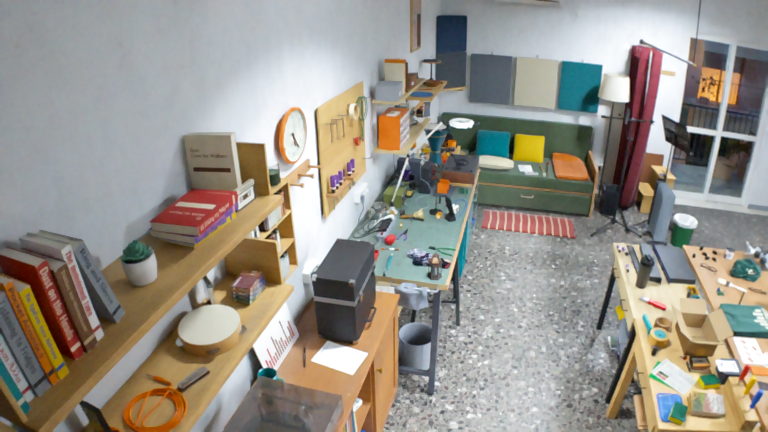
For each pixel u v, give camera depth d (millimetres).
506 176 5201
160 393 1146
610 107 5364
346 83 2676
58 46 862
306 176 2113
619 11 4841
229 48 1529
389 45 3451
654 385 1915
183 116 1350
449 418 2746
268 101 1846
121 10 1026
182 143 1364
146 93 1178
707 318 2172
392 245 2867
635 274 2788
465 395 2913
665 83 5028
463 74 5663
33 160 849
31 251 780
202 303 1528
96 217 1056
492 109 5797
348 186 2828
